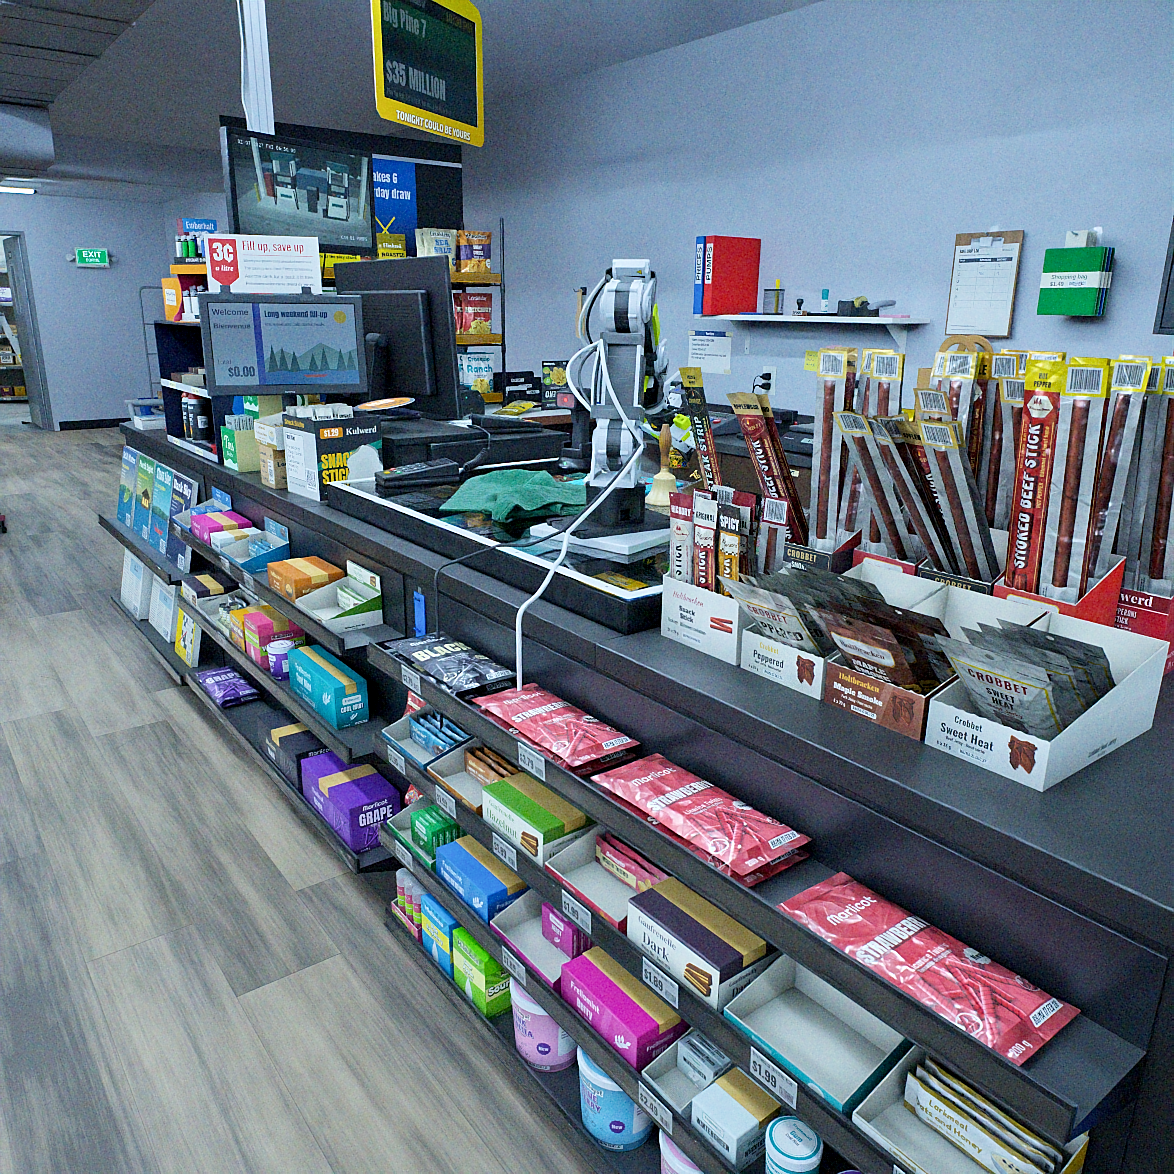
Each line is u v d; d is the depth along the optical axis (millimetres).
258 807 2651
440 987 1576
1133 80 2598
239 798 2698
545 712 1284
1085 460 1042
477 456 2281
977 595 1149
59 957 2036
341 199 2864
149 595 3343
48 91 3487
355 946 2082
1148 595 1132
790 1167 959
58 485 7242
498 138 5062
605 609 1317
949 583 1208
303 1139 1599
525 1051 1392
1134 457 1107
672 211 4107
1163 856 773
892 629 961
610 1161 1224
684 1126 1069
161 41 3943
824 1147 1065
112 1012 1880
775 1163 971
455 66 3018
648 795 1069
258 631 2127
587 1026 1210
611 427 1571
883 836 928
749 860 958
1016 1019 762
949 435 1034
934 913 894
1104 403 1021
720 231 3904
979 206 3006
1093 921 769
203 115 5495
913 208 3190
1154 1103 756
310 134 3623
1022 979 808
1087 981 781
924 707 965
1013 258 2914
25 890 2266
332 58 4188
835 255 3472
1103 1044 758
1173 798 866
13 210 9574
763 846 976
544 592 1436
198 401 2871
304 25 3695
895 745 965
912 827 903
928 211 3149
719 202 3881
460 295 3932
